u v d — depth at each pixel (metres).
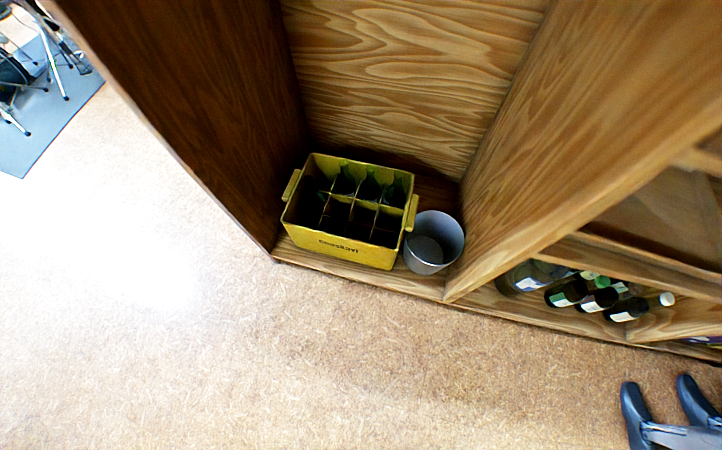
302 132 0.817
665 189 0.398
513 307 0.706
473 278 0.521
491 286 0.734
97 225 0.966
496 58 0.502
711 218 0.360
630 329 0.640
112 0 0.224
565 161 0.287
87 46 0.219
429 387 0.710
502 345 0.751
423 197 0.870
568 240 0.370
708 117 0.126
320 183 0.880
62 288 0.847
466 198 0.731
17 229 0.969
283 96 0.648
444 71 0.563
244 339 0.778
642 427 0.576
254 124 0.559
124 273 0.875
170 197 1.015
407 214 0.656
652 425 0.551
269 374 0.734
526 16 0.416
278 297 0.834
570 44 0.306
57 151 1.177
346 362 0.746
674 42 0.148
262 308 0.819
